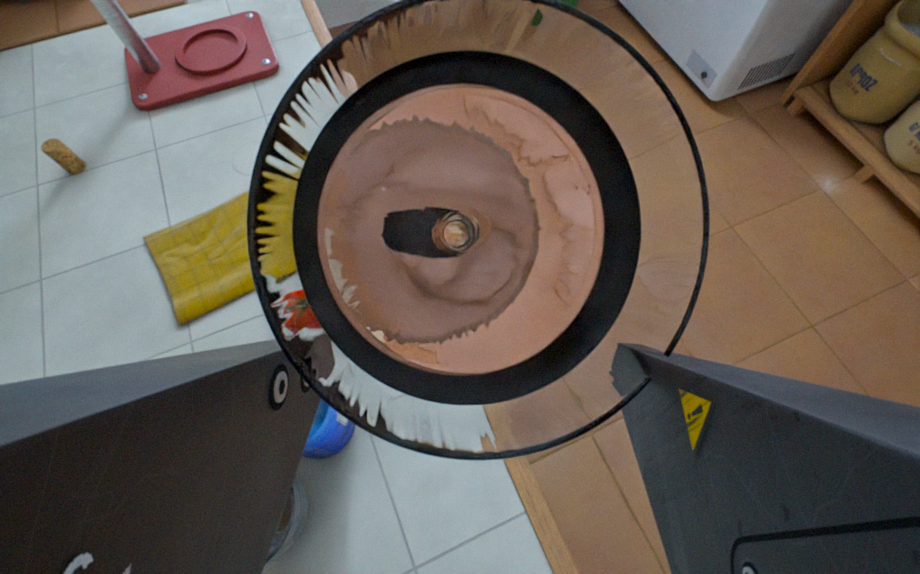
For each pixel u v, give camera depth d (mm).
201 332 515
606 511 1221
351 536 428
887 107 1599
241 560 71
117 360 501
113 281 543
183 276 541
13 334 515
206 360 70
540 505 437
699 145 1767
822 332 1437
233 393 67
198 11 758
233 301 531
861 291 1498
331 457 458
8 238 569
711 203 1653
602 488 1246
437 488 445
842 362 1398
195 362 69
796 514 52
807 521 50
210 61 689
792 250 1565
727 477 65
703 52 1758
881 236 1589
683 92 1890
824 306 1476
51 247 563
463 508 438
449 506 438
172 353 505
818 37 1721
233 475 68
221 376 63
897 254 1558
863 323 1450
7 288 539
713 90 1781
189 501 57
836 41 1600
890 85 1541
